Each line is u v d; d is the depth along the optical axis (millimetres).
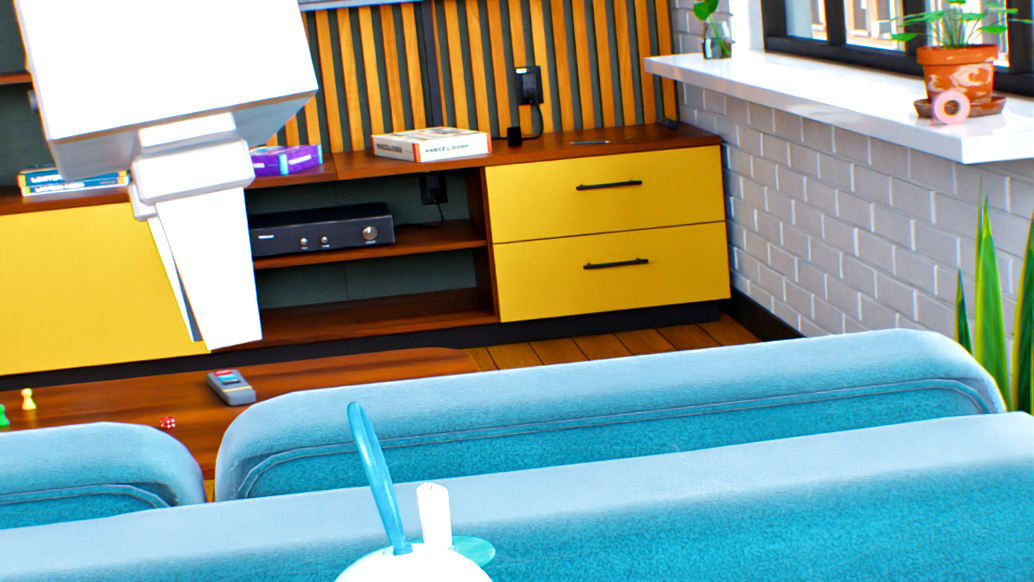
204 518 1009
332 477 1052
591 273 4498
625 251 4496
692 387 1080
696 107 4846
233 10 369
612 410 1071
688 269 4530
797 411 1084
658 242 4503
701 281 4542
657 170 4458
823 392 1087
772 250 4213
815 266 3904
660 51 4806
